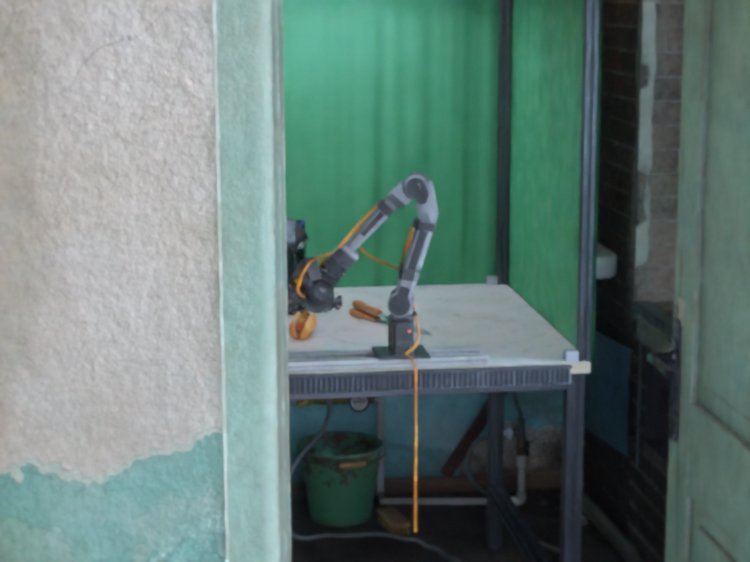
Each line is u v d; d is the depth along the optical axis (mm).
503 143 4542
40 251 1731
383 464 5230
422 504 5178
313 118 4487
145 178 1730
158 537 1815
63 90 1699
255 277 1753
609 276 4829
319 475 4949
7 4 1673
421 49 4484
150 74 1709
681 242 2872
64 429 1775
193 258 1756
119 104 1711
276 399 1785
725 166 2643
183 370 1779
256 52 1704
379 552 4768
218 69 1702
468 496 5278
